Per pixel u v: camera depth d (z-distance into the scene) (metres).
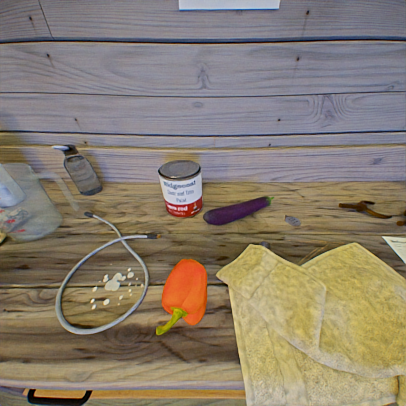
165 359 0.251
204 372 0.241
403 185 0.603
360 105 0.515
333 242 0.413
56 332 0.279
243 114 0.525
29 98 0.511
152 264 0.367
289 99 0.503
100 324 0.286
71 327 0.278
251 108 0.515
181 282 0.258
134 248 0.400
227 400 0.840
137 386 0.235
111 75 0.474
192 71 0.465
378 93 0.497
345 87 0.488
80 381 0.236
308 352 0.239
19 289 0.332
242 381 0.234
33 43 0.440
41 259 0.382
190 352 0.256
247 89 0.488
